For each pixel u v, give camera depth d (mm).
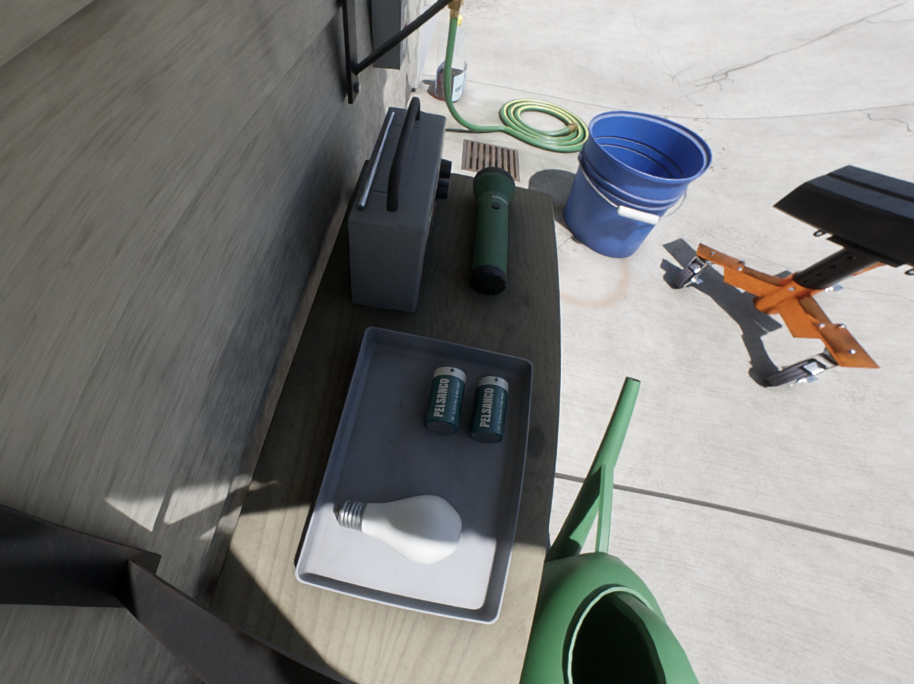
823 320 634
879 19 1205
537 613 401
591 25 1459
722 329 744
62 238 154
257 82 266
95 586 192
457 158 1042
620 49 1343
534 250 523
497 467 401
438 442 419
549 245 526
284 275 433
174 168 211
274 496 414
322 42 380
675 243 864
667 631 289
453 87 1131
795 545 553
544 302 485
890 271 769
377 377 457
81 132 148
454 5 677
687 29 1359
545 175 997
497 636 332
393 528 343
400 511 347
